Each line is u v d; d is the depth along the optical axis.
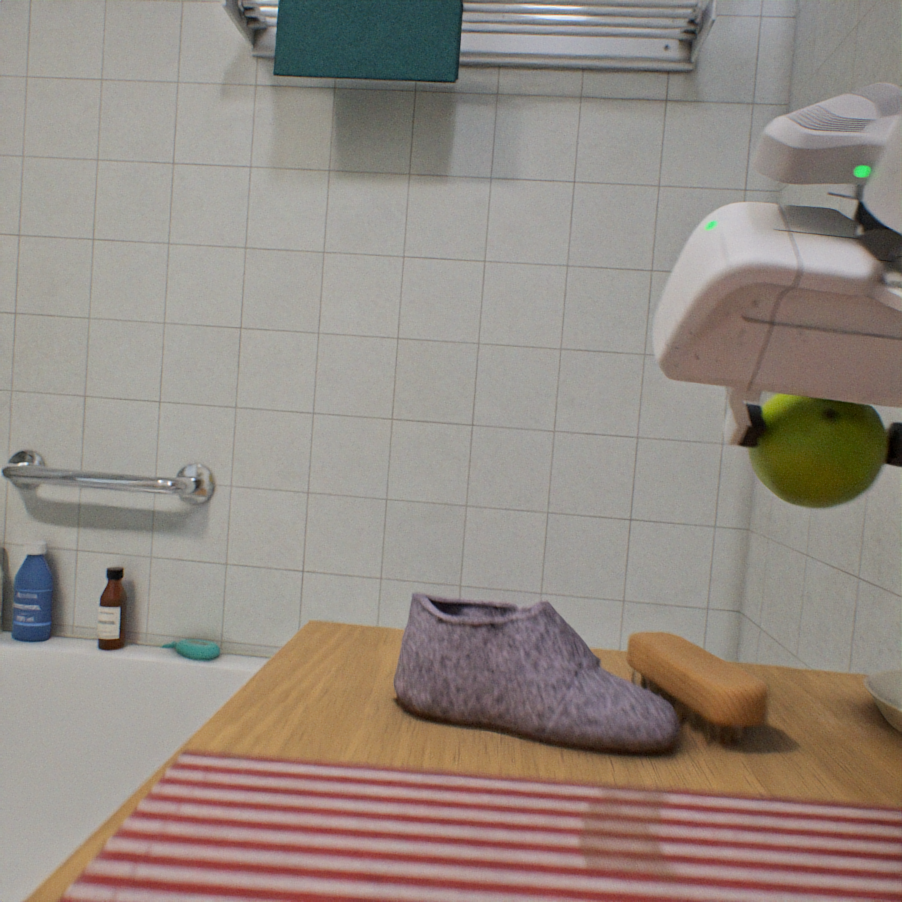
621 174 1.247
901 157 0.256
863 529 0.853
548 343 1.268
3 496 1.364
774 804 0.298
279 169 1.297
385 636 0.492
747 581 1.233
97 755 1.281
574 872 0.243
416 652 0.362
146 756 1.275
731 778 0.322
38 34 1.326
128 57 1.313
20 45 1.329
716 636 1.262
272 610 1.328
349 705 0.372
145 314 1.328
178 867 0.230
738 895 0.237
